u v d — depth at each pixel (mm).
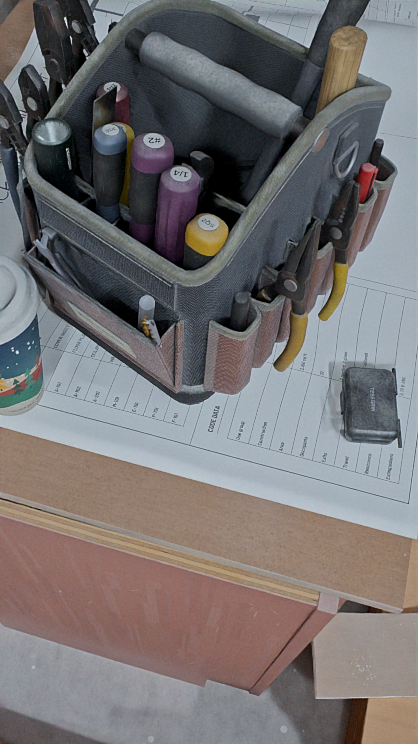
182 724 1301
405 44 979
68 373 739
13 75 935
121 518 665
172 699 1322
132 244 555
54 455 695
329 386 744
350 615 1106
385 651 1080
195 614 811
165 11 624
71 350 754
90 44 645
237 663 1013
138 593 798
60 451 697
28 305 592
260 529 665
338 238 627
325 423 722
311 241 534
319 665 1067
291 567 648
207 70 571
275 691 1336
